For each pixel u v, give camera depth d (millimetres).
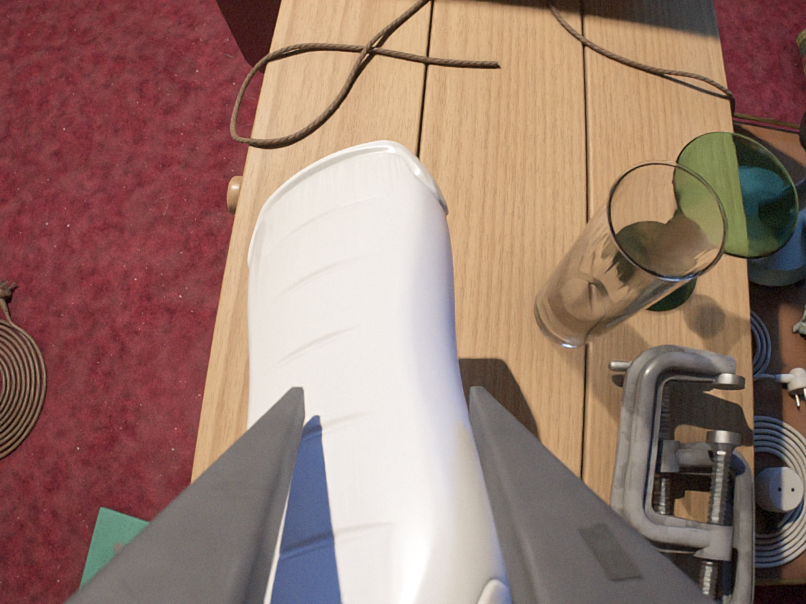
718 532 341
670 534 345
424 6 498
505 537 138
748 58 1155
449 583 155
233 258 434
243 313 424
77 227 1024
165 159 1062
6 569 865
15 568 867
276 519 144
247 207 445
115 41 1133
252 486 143
